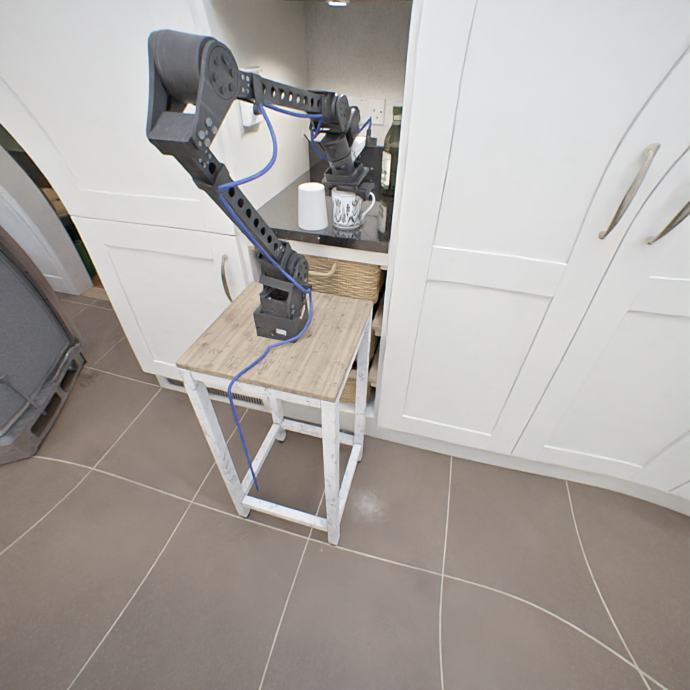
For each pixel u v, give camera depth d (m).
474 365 1.078
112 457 1.402
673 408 0.990
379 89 1.189
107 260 1.198
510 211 0.786
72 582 1.107
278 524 1.228
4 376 1.323
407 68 0.682
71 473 1.348
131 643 1.005
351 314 0.904
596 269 0.804
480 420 1.218
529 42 0.612
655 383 0.954
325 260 1.012
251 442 1.479
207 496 1.297
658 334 0.867
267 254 0.651
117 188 1.014
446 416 1.250
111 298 1.317
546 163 0.709
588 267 0.806
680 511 1.299
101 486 1.309
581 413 1.086
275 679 0.940
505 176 0.746
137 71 0.806
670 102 0.623
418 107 0.703
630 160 0.667
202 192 0.946
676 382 0.938
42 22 0.820
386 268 0.970
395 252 0.931
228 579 1.088
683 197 0.688
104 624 1.036
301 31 1.111
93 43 0.805
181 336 1.356
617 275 0.799
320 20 1.113
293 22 1.054
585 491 1.328
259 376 0.732
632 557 1.180
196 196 0.966
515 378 1.069
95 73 0.838
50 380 1.554
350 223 0.955
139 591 1.071
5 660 1.040
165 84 0.439
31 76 0.892
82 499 1.274
